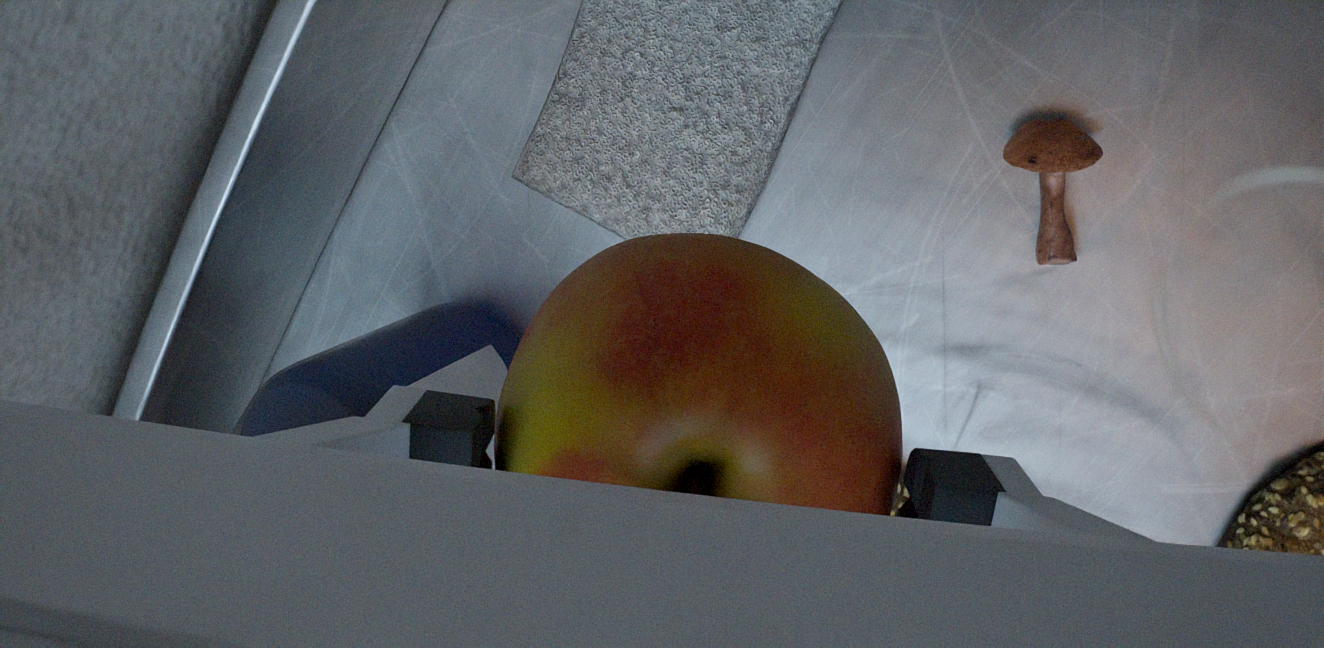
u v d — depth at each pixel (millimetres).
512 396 151
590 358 140
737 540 93
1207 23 388
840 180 455
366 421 135
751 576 87
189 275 468
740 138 456
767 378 138
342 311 565
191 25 400
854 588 87
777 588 85
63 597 71
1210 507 428
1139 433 433
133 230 451
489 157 512
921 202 445
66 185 395
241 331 537
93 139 392
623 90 470
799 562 90
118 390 521
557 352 144
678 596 83
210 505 88
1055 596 88
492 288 528
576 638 75
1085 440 442
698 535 93
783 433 139
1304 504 391
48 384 464
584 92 477
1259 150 391
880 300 460
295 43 422
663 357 137
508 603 79
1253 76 386
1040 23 411
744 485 142
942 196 441
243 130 439
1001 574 91
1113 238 420
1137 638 82
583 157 482
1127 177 412
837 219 459
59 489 86
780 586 86
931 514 137
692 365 137
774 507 102
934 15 425
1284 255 396
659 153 470
